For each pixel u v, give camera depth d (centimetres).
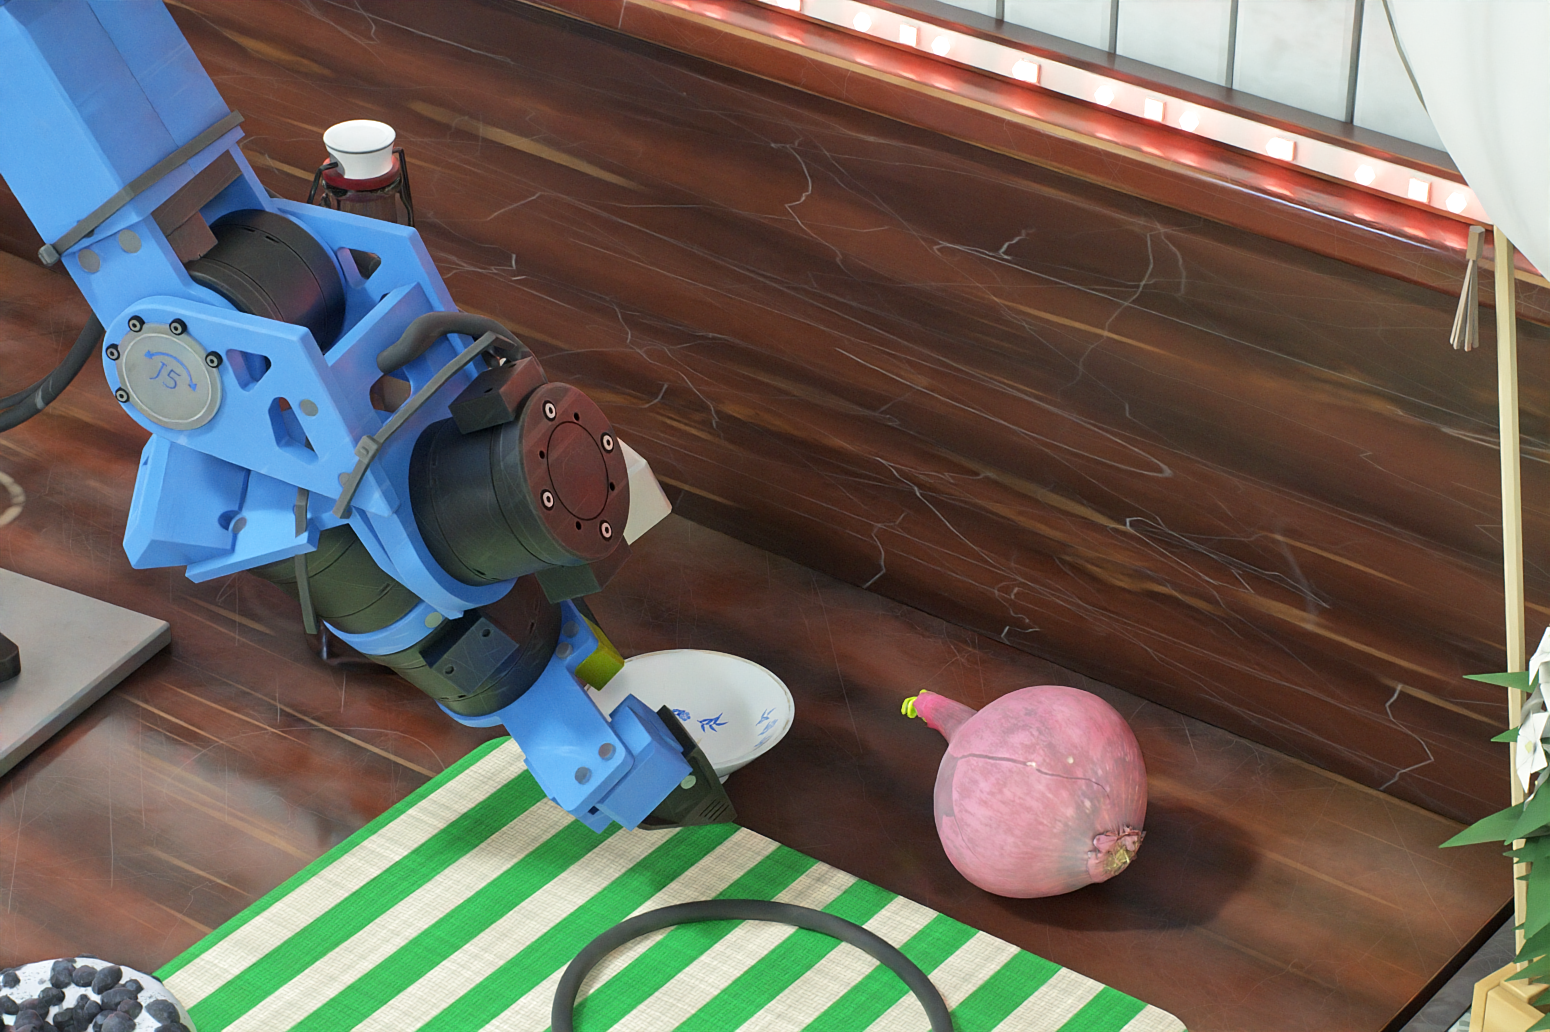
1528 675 104.8
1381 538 134.3
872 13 138.8
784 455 149.8
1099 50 135.0
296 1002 128.3
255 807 137.9
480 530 121.8
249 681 144.7
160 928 131.9
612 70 146.7
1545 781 103.0
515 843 135.9
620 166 148.6
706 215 147.0
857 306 144.3
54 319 168.4
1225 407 136.0
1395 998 129.2
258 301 121.8
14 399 136.5
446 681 129.8
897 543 148.2
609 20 144.1
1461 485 131.4
